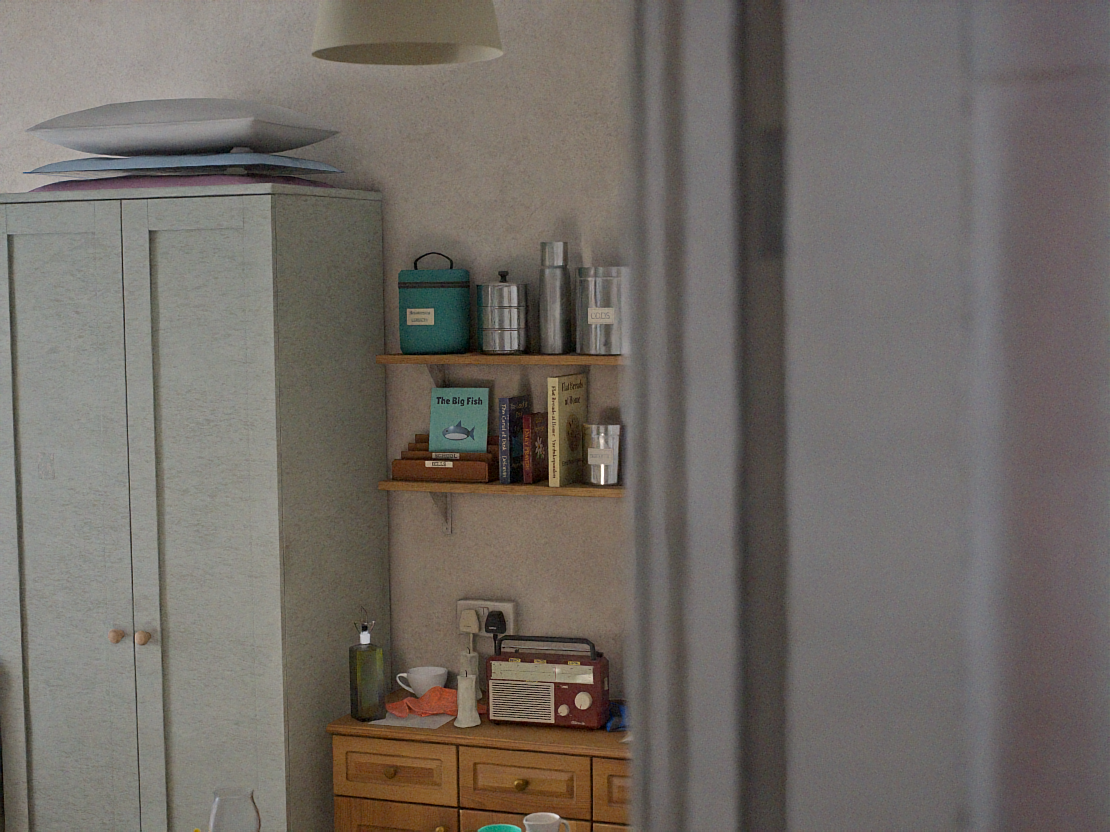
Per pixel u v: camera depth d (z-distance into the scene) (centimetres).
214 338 407.5
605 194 429.7
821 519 103.6
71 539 425.5
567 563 440.1
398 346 452.1
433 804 410.7
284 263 404.6
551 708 408.9
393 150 448.6
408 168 447.5
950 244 98.5
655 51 109.8
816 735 104.7
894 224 100.1
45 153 485.6
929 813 101.4
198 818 418.6
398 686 459.1
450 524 449.9
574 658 410.4
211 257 406.3
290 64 457.1
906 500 100.9
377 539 449.5
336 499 429.1
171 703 418.9
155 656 418.5
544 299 423.8
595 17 427.4
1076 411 96.1
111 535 420.4
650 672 112.9
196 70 467.0
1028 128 96.8
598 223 430.9
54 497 426.4
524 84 435.0
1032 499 97.9
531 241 437.3
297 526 411.8
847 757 103.8
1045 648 18.0
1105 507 95.6
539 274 425.6
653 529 112.1
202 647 414.7
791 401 104.0
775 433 108.9
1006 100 97.3
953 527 99.6
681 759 112.6
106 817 427.9
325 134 441.0
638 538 113.1
